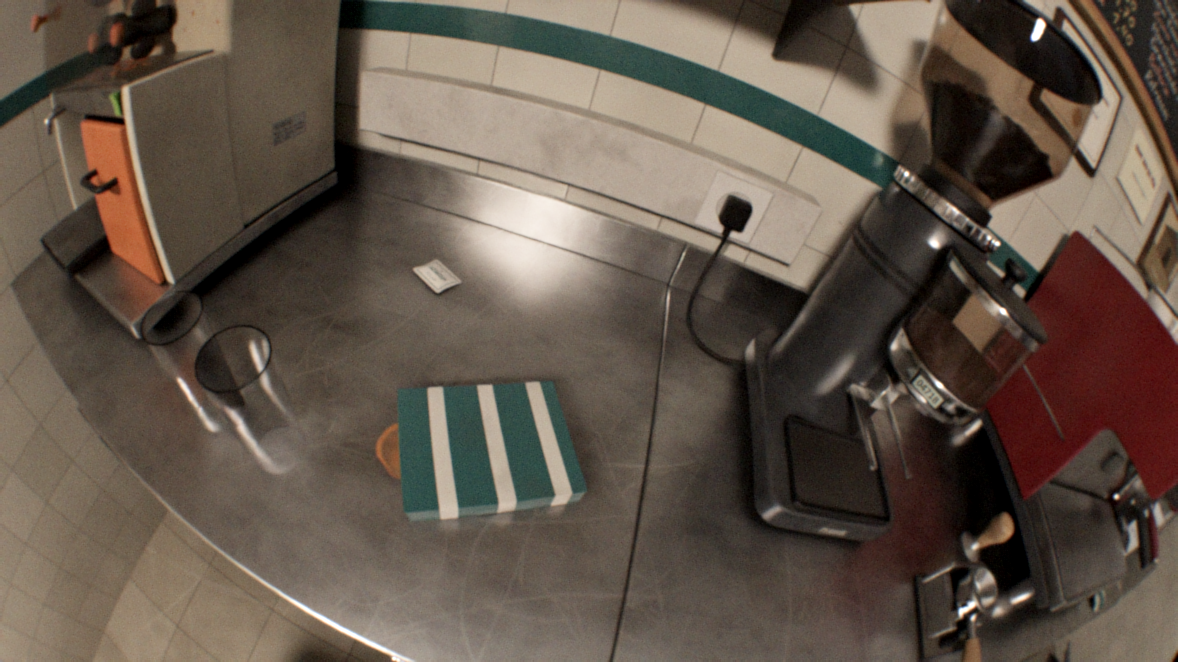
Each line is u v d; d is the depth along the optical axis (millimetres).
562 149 541
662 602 311
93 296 335
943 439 562
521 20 481
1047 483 363
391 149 647
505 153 561
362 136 640
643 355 544
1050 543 275
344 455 342
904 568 360
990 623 281
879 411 576
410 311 500
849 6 365
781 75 454
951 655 256
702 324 626
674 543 358
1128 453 176
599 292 621
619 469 409
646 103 526
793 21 365
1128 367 212
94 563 437
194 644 556
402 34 517
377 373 420
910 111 420
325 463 330
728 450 457
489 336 503
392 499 327
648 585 322
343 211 624
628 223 635
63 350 260
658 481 408
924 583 332
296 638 723
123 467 617
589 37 481
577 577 317
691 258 642
